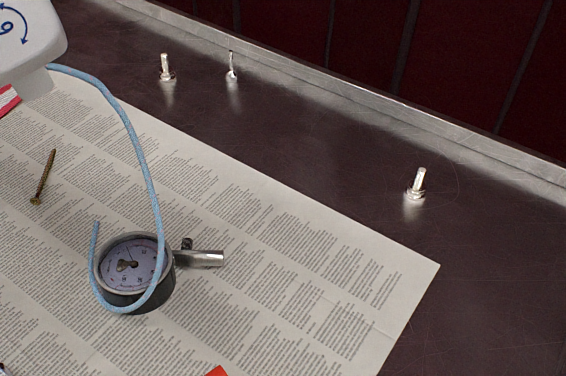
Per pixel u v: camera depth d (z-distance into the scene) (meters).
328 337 0.367
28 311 0.376
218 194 0.460
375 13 1.100
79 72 0.279
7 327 0.367
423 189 0.453
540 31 0.972
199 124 0.527
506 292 0.396
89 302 0.382
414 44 1.057
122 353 0.356
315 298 0.388
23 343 0.359
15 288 0.389
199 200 0.455
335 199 0.459
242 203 0.453
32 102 0.546
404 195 0.464
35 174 0.472
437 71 1.088
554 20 0.941
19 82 0.251
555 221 0.447
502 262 0.416
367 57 1.177
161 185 0.466
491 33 1.004
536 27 0.971
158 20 0.669
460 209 0.454
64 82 0.571
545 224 0.444
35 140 0.504
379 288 0.396
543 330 0.374
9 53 0.164
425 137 0.520
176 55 0.614
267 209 0.449
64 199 0.452
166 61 0.563
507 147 0.484
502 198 0.464
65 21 0.663
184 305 0.382
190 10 1.493
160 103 0.550
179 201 0.453
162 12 0.656
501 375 0.350
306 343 0.363
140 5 0.674
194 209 0.447
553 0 0.927
